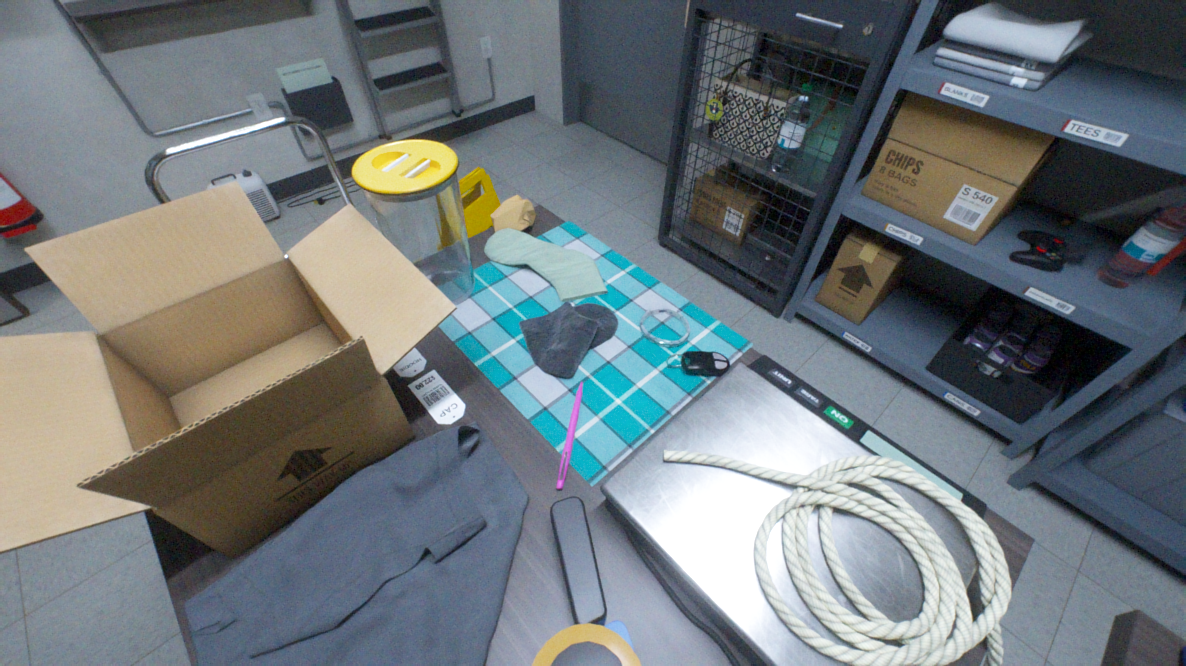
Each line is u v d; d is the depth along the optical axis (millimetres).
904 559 455
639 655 451
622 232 2387
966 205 1374
